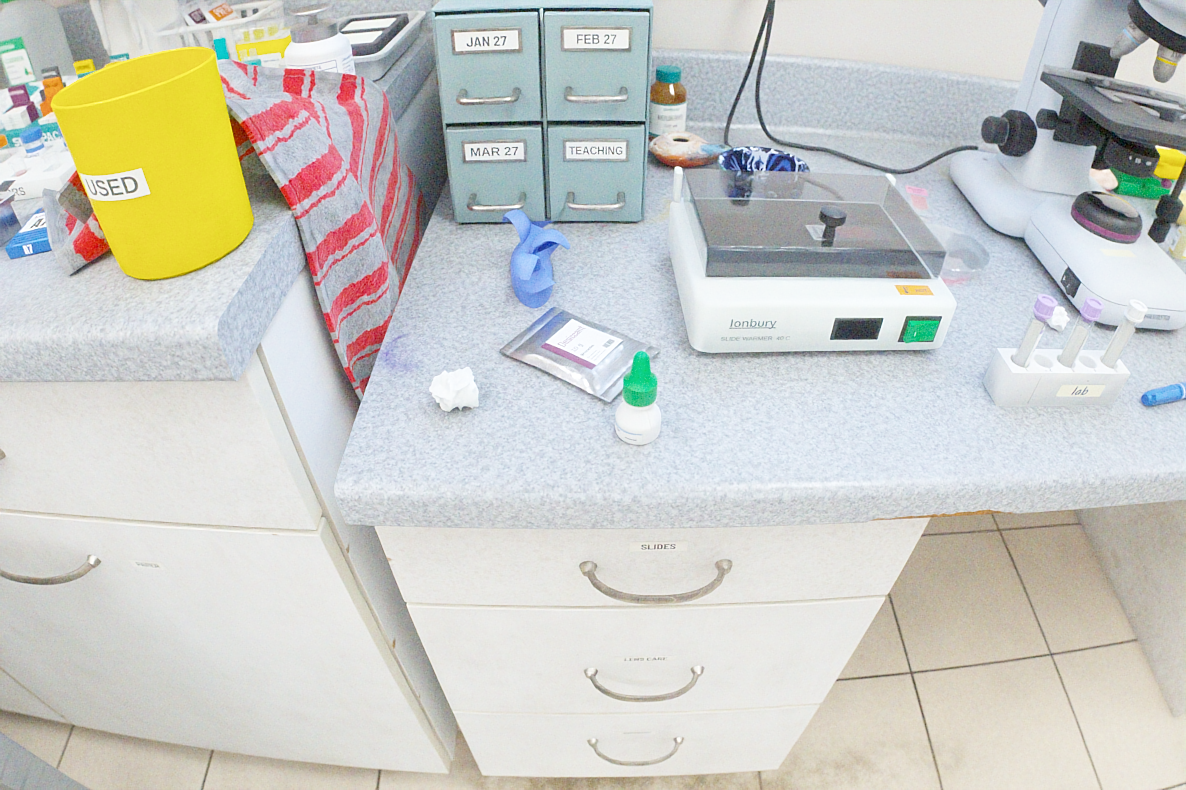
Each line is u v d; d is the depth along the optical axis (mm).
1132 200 806
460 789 969
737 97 812
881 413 483
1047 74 572
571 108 594
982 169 733
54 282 372
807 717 760
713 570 532
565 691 683
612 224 677
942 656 1139
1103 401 491
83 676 723
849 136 884
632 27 546
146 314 344
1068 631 1159
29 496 472
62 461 442
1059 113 649
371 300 528
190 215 355
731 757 847
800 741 1034
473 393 465
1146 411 488
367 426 465
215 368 353
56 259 370
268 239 403
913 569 1282
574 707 713
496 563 520
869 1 786
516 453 450
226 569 532
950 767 984
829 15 801
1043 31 642
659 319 561
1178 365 535
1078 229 606
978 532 1347
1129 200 805
